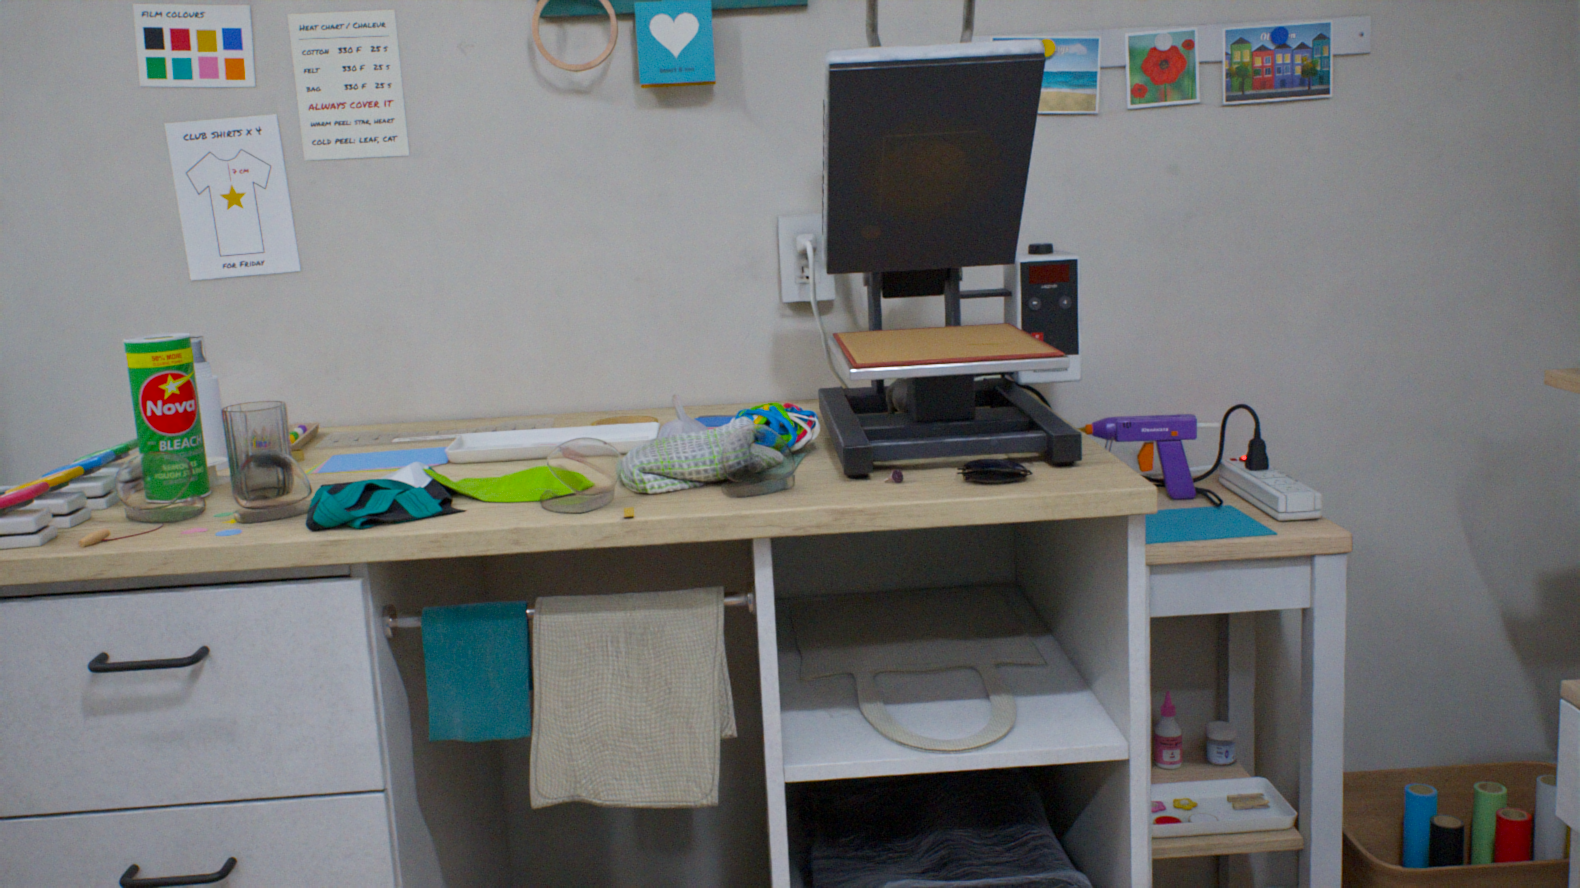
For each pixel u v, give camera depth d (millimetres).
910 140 1601
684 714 1506
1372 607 2154
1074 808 1787
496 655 1486
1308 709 1795
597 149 1977
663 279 2014
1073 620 1730
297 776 1447
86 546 1406
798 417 1700
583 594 2092
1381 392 2094
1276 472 1911
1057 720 1577
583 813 2154
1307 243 2048
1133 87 1990
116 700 1424
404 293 2000
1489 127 2030
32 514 1422
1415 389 2095
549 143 1973
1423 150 2032
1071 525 1710
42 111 1934
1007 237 1725
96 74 1928
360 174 1968
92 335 1991
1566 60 2018
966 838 1765
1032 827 1780
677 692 1500
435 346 2016
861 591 2076
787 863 1510
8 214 1956
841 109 1562
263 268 1984
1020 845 1752
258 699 1431
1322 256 2053
